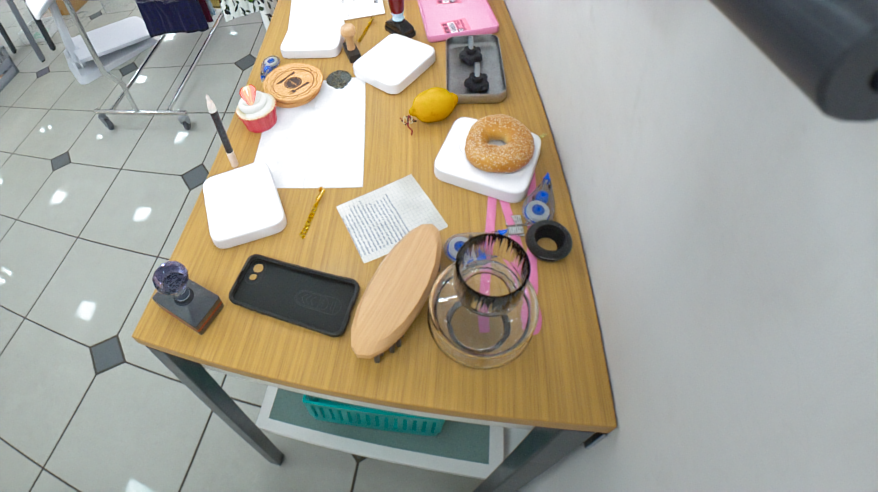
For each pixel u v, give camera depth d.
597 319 0.259
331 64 0.782
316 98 0.722
